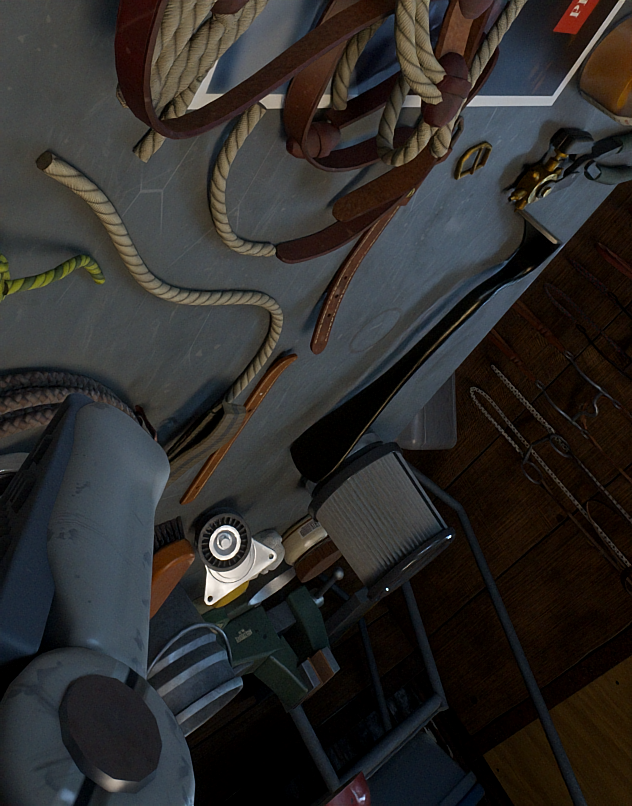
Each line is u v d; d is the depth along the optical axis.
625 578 1.761
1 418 0.384
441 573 2.331
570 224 0.804
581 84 0.552
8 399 0.379
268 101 0.367
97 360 0.445
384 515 0.801
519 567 2.129
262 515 0.905
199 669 0.791
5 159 0.300
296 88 0.360
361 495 0.819
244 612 1.189
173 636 0.805
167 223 0.391
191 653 0.803
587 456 1.986
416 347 0.732
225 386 0.578
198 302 0.447
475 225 0.645
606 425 1.949
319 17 0.346
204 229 0.414
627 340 1.909
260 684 2.084
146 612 0.050
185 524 0.758
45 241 0.347
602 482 1.955
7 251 0.337
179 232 0.402
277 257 0.461
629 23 0.522
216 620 0.989
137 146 0.334
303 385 0.675
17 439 0.455
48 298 0.377
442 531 0.795
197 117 0.273
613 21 0.526
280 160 0.410
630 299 1.906
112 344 0.442
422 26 0.297
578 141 0.595
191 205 0.392
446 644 2.314
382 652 2.342
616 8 0.512
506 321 2.171
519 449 2.072
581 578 1.992
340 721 2.100
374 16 0.304
